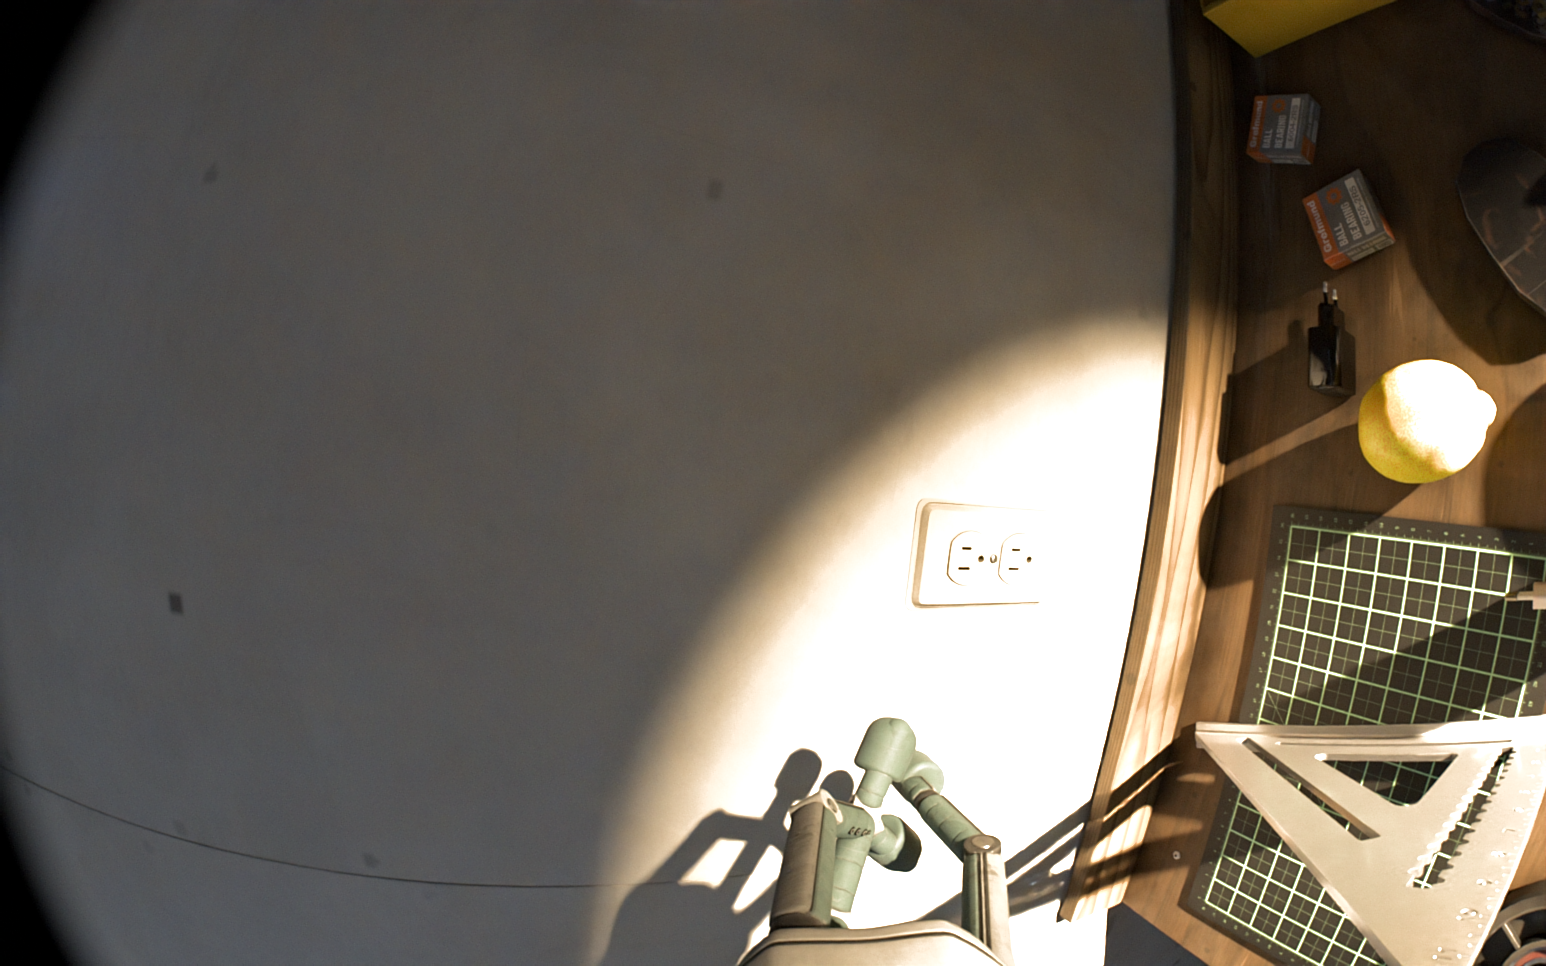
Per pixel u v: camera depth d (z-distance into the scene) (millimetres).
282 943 205
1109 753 483
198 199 159
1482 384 285
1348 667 364
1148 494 473
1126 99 420
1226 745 410
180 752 178
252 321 194
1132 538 470
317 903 223
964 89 356
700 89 286
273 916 204
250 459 203
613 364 291
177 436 176
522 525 280
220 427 191
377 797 248
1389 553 344
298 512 221
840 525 359
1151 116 434
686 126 287
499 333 262
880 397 360
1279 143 397
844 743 379
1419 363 289
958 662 410
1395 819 192
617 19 256
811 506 350
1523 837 128
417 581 256
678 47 275
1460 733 276
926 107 346
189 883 168
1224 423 475
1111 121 414
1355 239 348
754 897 364
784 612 350
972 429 390
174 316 165
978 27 354
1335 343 355
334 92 190
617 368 292
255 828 204
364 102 201
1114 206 424
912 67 338
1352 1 307
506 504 275
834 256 335
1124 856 503
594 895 313
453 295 248
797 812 199
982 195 372
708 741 338
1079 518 441
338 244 213
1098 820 482
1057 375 416
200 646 190
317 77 182
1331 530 388
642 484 306
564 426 284
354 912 236
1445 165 287
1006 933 159
